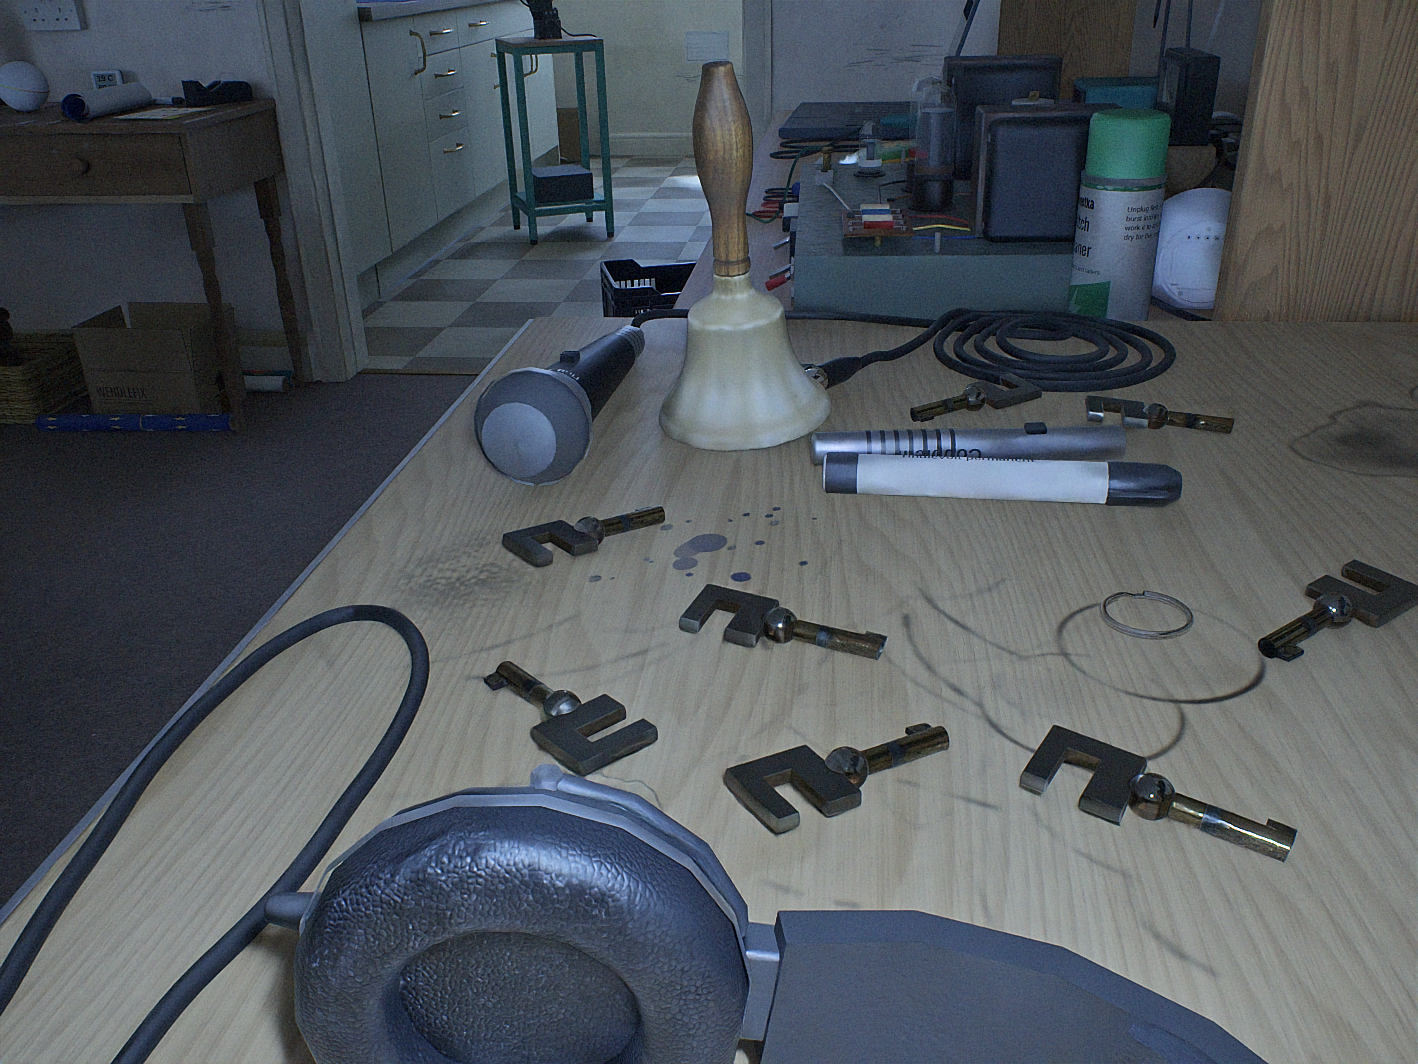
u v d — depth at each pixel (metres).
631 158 6.712
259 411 3.112
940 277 0.848
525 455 0.492
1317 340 0.670
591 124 6.790
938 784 0.327
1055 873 0.295
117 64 3.020
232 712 0.368
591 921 0.194
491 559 0.456
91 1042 0.256
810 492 0.503
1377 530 0.457
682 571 0.443
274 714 0.366
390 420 3.024
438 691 0.375
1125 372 0.617
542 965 0.211
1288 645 0.376
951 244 0.871
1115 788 0.309
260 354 3.299
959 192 1.049
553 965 0.211
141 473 2.755
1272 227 0.733
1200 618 0.402
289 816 0.322
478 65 4.898
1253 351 0.656
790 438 0.546
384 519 0.491
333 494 2.616
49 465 2.815
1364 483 0.496
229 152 2.795
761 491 0.506
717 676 0.378
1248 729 0.346
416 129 4.234
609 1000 0.214
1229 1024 0.252
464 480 0.525
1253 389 0.601
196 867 0.305
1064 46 2.043
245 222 3.159
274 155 3.010
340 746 0.350
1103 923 0.279
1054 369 0.626
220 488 2.663
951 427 0.566
